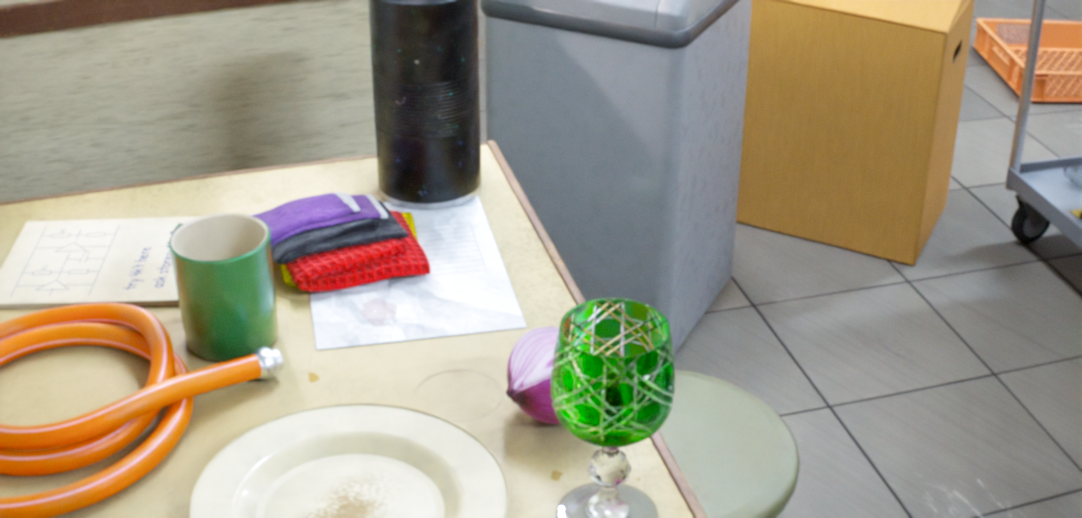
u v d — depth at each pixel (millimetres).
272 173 1318
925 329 2463
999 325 2474
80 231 1203
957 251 2723
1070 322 2483
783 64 2606
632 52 2074
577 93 2152
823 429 2198
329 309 1099
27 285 1118
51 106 1408
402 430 934
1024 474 2083
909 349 2405
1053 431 2182
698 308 2438
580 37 2103
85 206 1258
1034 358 2376
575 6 2082
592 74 2124
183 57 1426
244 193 1281
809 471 2102
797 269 2655
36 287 1115
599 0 2060
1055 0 4201
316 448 923
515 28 2149
